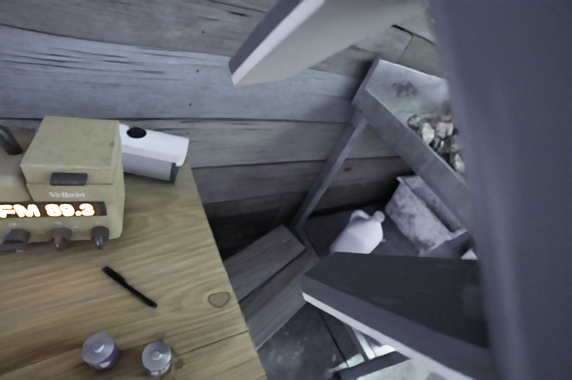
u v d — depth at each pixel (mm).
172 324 373
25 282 341
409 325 51
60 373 292
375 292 65
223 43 577
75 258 386
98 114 567
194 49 559
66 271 369
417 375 1180
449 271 62
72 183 296
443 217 1508
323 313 1275
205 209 1007
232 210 1088
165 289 406
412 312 54
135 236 449
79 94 517
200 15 511
